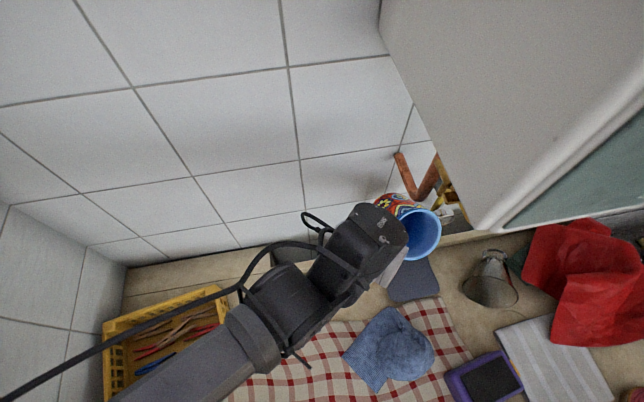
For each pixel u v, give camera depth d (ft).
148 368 1.735
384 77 1.087
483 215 0.537
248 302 0.751
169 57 0.878
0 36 0.736
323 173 1.544
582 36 0.309
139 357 1.763
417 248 1.525
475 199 0.552
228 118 1.119
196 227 1.784
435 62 0.606
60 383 1.396
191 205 1.572
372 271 0.891
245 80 0.993
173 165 1.283
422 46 0.647
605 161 0.369
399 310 1.926
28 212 1.371
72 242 1.632
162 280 2.033
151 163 1.247
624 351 1.797
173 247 1.955
